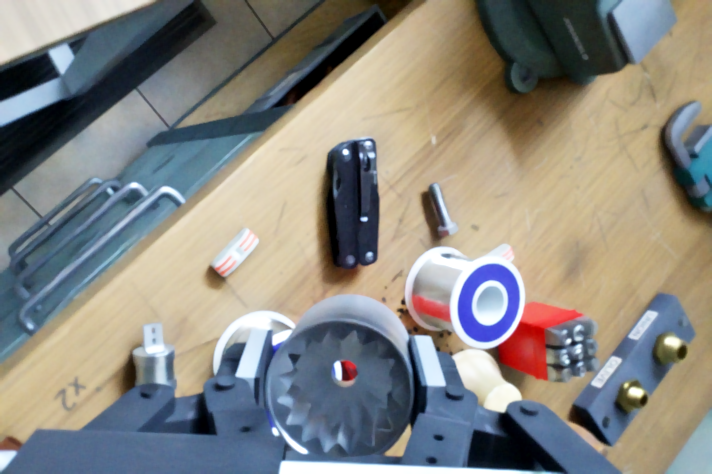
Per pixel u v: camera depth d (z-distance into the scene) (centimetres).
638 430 75.2
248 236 49.5
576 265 67.7
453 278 53.6
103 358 46.8
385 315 21.7
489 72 59.9
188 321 49.4
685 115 70.7
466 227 60.6
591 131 66.7
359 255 53.7
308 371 21.3
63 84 110.8
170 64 132.2
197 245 49.1
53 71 122.3
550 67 61.1
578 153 66.2
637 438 75.2
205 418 16.6
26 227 123.2
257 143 52.5
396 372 19.0
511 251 61.9
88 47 80.1
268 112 77.0
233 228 50.3
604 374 69.8
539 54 59.8
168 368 46.3
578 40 56.9
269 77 127.4
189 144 93.3
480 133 60.2
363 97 54.2
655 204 72.4
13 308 77.5
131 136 130.2
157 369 45.8
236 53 138.1
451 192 59.4
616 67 56.2
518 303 55.2
